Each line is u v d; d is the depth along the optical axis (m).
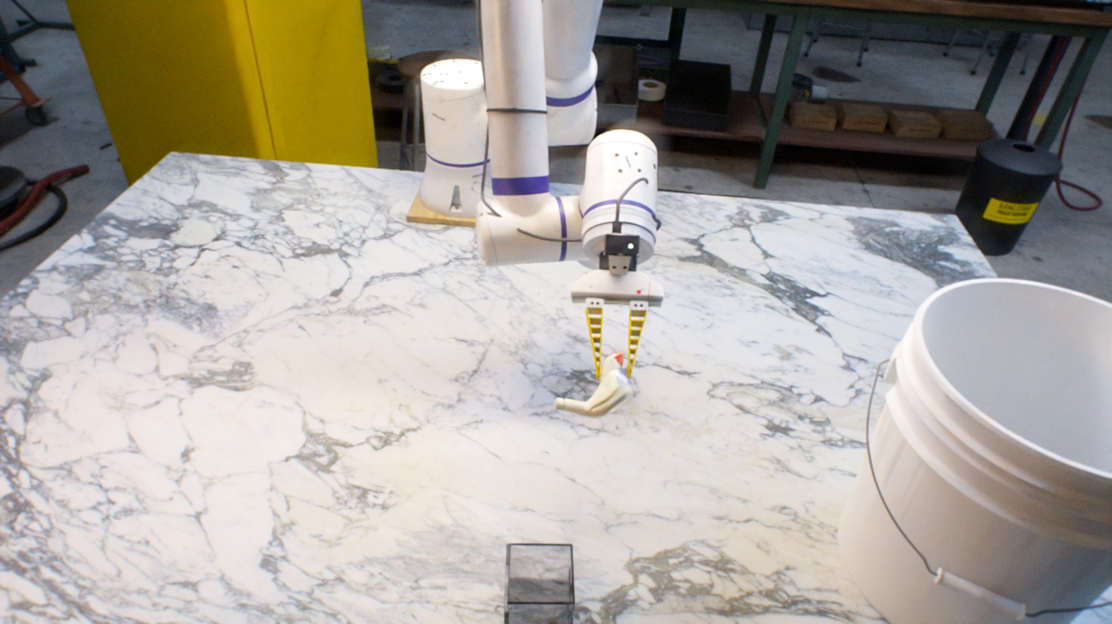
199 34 2.125
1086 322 0.832
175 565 0.897
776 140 3.248
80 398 1.111
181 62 2.233
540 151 1.034
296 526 0.948
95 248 1.429
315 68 2.403
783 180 3.486
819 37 5.296
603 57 3.707
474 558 0.921
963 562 0.753
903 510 0.796
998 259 3.004
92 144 3.489
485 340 1.258
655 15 5.566
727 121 3.476
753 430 1.116
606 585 0.899
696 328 1.307
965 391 0.941
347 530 0.946
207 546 0.919
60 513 0.949
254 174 1.693
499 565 0.915
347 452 1.049
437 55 2.892
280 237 1.487
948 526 0.746
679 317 1.331
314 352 1.215
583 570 0.914
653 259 1.479
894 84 4.587
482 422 1.106
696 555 0.938
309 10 2.277
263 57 2.162
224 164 1.726
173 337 1.231
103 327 1.244
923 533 0.778
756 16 5.293
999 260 2.998
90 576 0.881
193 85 2.262
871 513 0.858
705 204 1.668
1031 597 0.740
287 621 0.846
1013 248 3.035
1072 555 0.687
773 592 0.901
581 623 0.859
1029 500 0.668
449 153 1.477
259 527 0.944
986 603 0.744
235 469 1.017
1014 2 2.805
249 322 1.270
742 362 1.239
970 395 0.943
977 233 2.985
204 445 1.048
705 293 1.393
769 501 1.011
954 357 0.908
